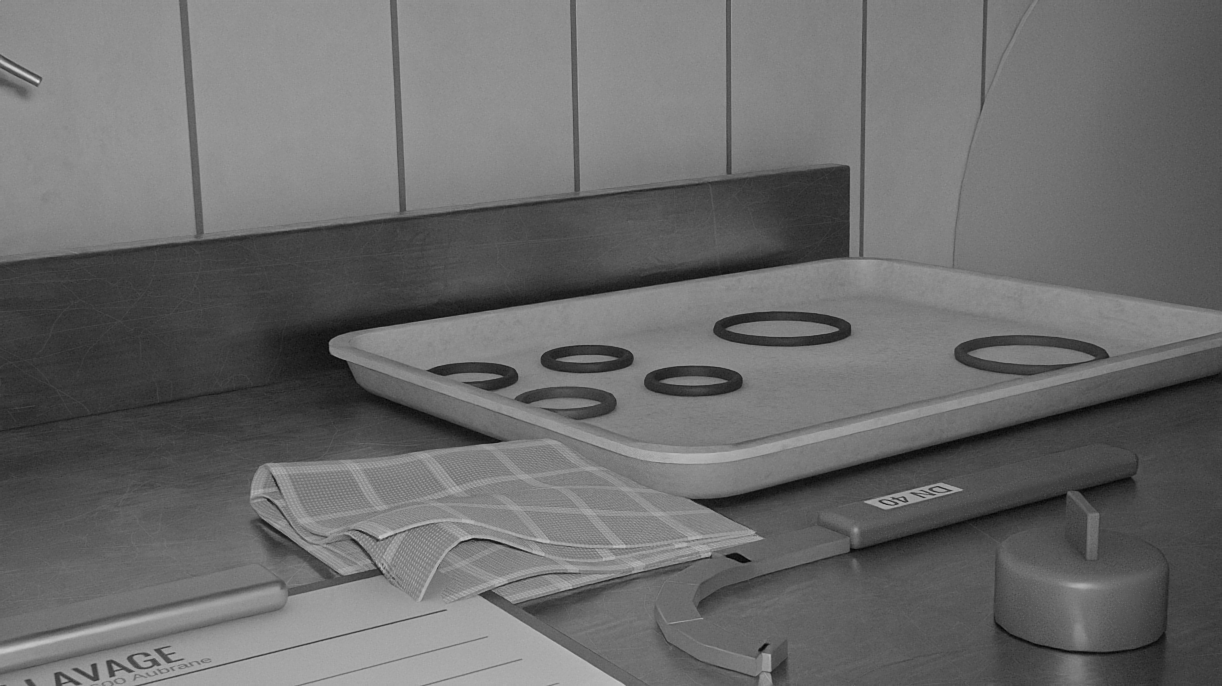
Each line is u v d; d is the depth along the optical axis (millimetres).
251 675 503
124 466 744
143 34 846
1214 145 1292
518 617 547
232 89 879
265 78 889
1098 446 706
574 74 1007
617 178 1039
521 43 981
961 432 747
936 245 1222
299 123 905
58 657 515
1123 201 1245
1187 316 907
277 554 627
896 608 562
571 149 1014
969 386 837
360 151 929
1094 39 1134
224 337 865
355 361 830
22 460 757
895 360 895
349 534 592
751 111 1096
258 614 550
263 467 663
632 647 534
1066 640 524
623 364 885
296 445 772
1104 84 1173
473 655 513
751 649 515
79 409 826
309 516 640
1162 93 1221
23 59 813
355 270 905
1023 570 530
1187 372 842
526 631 530
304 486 654
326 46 907
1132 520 646
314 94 907
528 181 999
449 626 536
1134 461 696
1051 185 1189
